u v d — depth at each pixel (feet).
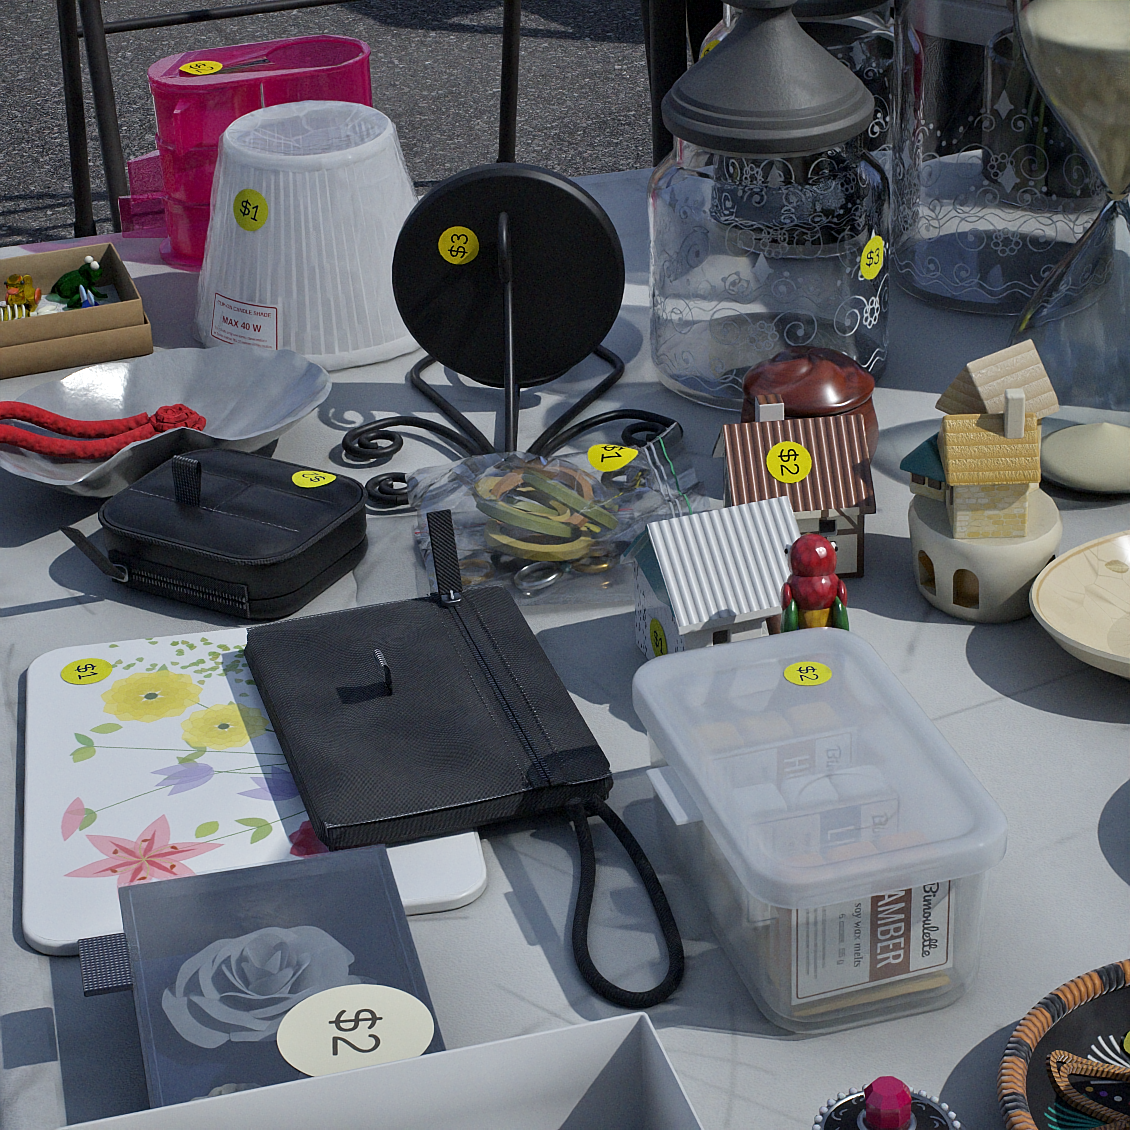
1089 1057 2.993
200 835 3.428
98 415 4.438
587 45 13.807
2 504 4.273
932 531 3.821
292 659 3.684
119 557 3.980
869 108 4.338
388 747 3.479
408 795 3.393
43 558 4.116
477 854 3.371
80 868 3.376
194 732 3.638
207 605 3.931
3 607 3.991
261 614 3.906
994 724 3.619
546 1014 3.127
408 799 3.388
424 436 4.423
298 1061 2.880
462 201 4.307
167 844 3.414
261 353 4.488
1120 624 3.780
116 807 3.490
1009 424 3.740
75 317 4.672
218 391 4.478
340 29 14.183
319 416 4.502
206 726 3.649
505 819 3.412
